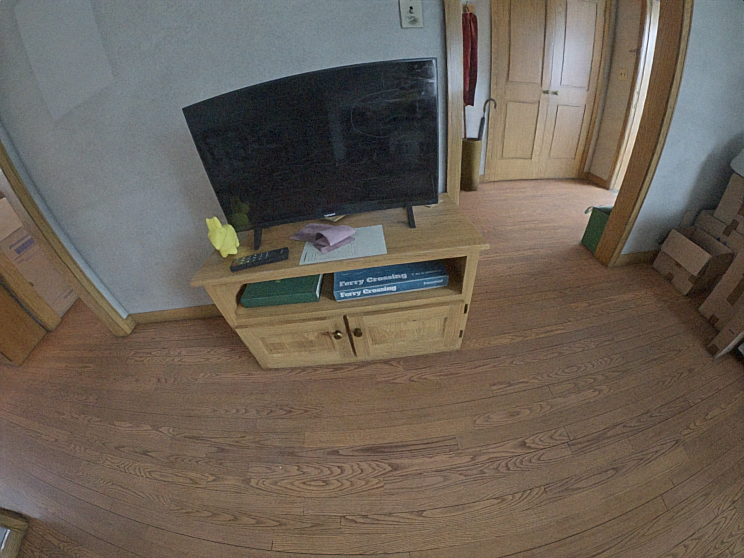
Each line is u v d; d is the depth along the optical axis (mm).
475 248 688
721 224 896
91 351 1280
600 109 1991
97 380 1094
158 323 1429
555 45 1656
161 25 542
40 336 1432
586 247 1497
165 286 1268
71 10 406
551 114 2084
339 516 636
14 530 373
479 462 709
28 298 1309
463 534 555
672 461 516
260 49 652
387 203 813
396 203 815
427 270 892
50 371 1154
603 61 1666
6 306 1158
